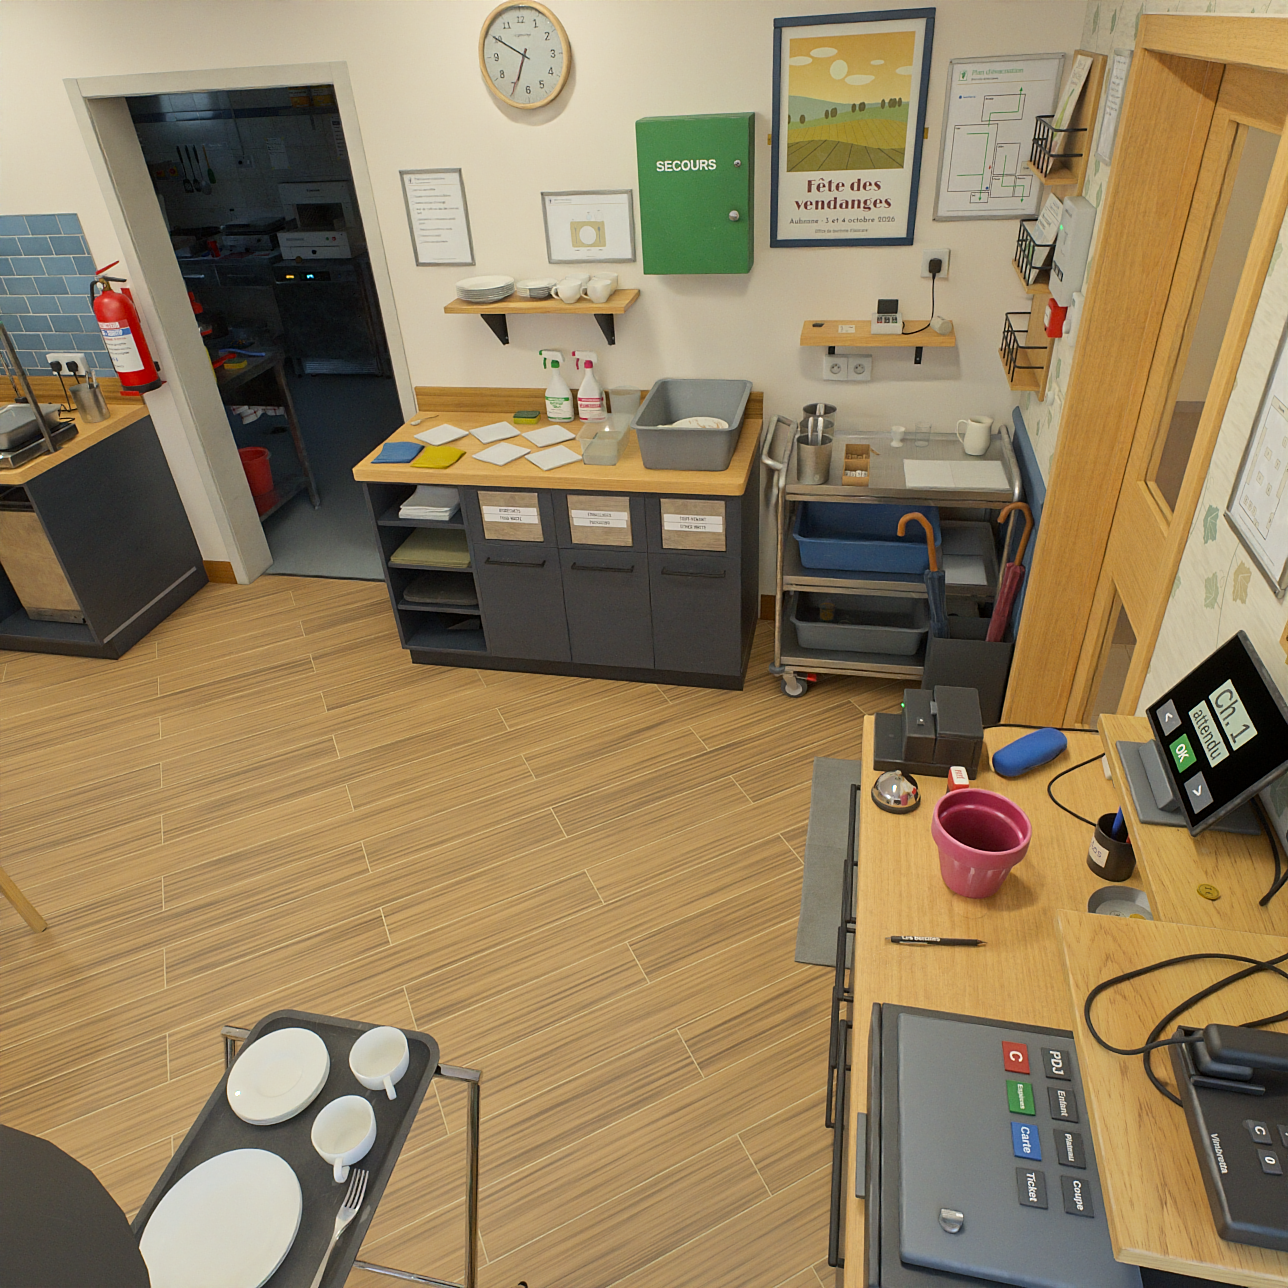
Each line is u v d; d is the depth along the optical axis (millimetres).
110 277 3632
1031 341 3011
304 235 6696
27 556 3837
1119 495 2516
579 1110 2213
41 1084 2349
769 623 3938
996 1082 1074
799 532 3261
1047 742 1664
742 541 3183
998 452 3185
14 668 3982
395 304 3543
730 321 3311
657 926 2650
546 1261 1945
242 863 2949
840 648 3434
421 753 3352
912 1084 1078
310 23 3066
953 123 2833
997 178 2888
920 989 1307
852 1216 1066
